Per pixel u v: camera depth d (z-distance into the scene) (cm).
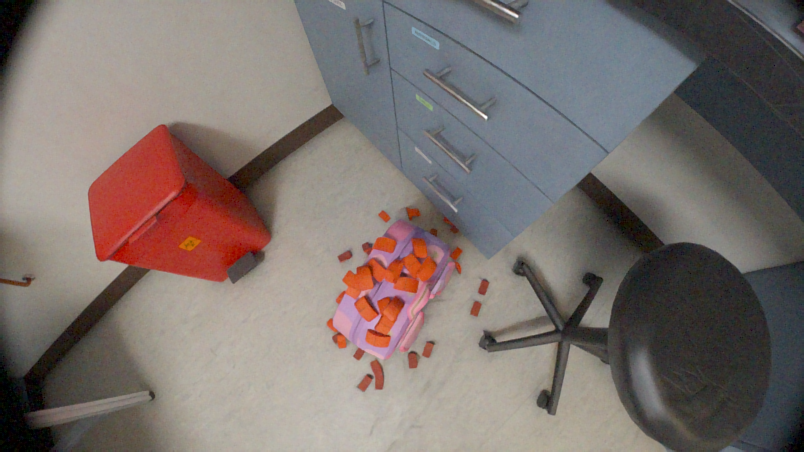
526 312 88.5
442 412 77.3
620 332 32.6
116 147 58.0
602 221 100.4
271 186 108.2
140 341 83.3
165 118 64.7
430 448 73.0
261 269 95.1
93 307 80.8
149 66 52.2
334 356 84.1
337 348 85.0
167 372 79.6
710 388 25.8
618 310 34.8
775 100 10.7
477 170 54.7
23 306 54.8
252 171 105.9
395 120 70.6
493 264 95.1
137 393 69.8
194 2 49.8
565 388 78.5
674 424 25.0
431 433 74.8
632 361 29.8
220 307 89.5
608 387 77.5
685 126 57.8
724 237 63.5
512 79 32.1
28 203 44.6
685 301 30.6
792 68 9.0
